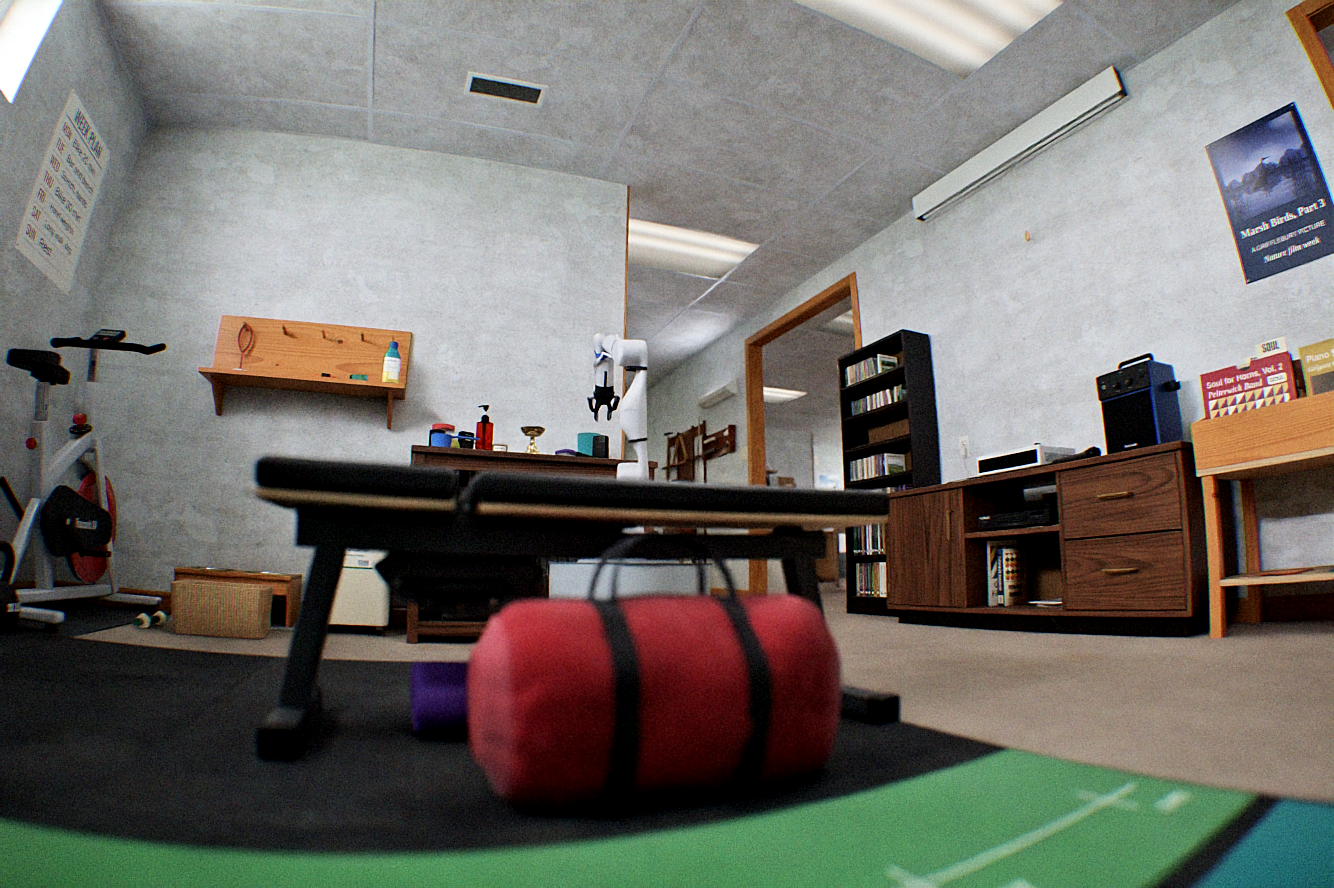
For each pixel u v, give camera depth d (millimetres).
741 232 3982
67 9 1524
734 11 2200
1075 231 2551
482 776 799
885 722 1074
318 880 449
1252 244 1772
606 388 2553
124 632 1601
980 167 2978
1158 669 1255
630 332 5802
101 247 2286
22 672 892
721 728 733
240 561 2421
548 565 2900
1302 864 327
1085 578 1981
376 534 996
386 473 914
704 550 885
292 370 2625
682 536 878
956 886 459
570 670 685
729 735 736
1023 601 2494
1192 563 1630
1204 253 1965
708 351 6168
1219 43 1785
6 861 315
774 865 539
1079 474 2050
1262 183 1709
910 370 3329
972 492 2613
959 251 3250
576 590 2007
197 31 2005
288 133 2775
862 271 4049
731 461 5572
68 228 1963
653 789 715
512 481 984
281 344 2622
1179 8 1799
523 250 3159
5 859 317
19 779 474
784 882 503
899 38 2274
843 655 1978
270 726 762
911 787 725
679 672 735
